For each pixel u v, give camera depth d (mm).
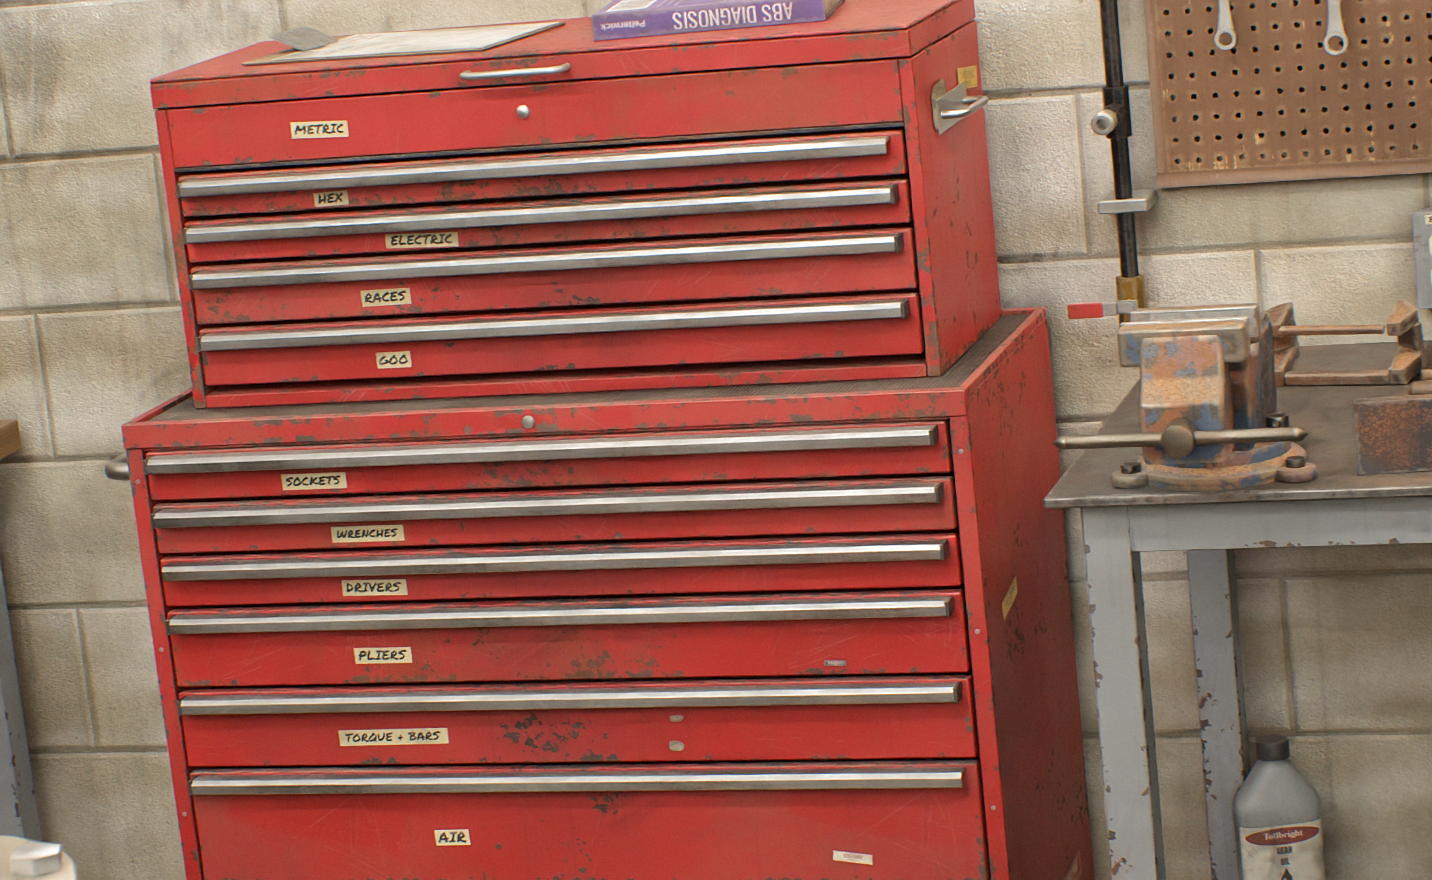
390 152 4303
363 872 4424
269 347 4376
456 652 4321
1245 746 4508
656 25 4247
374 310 4354
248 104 4340
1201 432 3615
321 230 4321
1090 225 4498
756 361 4238
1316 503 3784
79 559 4994
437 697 4318
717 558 4174
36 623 5038
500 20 4645
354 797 4404
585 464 4220
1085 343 4532
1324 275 4430
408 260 4323
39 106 4852
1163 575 4578
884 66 4113
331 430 4296
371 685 4698
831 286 4189
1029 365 4398
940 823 4202
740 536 4424
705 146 4192
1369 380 4177
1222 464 3782
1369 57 4329
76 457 4963
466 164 4259
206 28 4760
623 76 4199
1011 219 4522
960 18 4336
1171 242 4473
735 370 4258
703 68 4168
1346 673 4538
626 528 4224
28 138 4867
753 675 4225
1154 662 4604
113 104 4822
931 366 4180
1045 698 4417
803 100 4149
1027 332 4391
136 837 5072
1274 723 4580
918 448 4103
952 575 4127
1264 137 4386
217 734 4436
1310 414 4072
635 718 4277
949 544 4119
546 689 4298
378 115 4296
